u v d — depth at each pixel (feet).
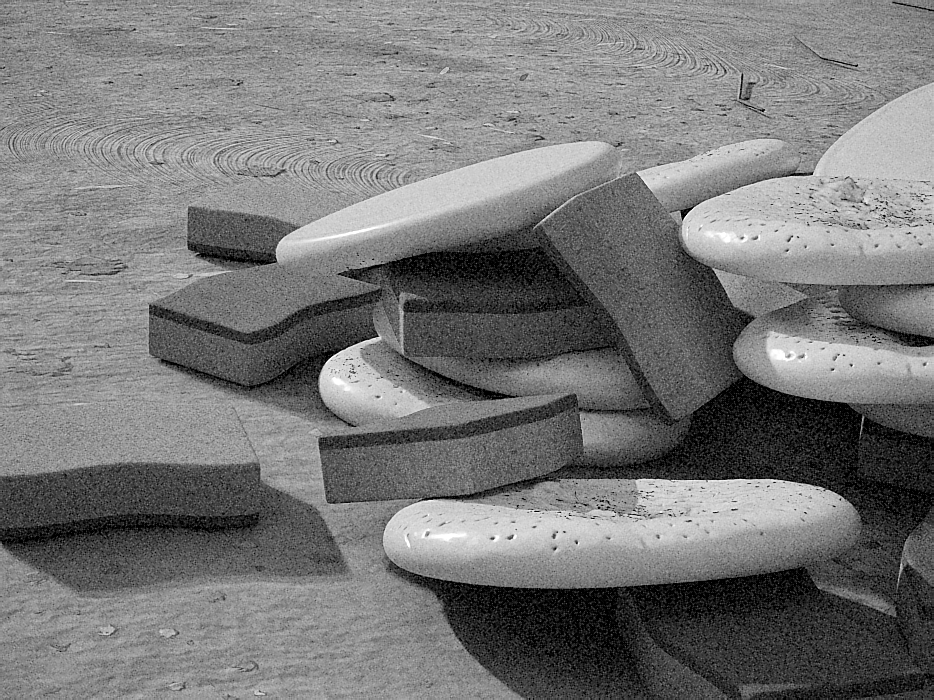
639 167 4.448
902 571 2.345
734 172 3.215
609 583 2.112
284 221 3.529
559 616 2.338
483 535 2.154
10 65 5.070
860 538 2.603
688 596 2.208
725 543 2.127
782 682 2.033
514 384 2.803
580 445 2.638
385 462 2.420
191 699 2.104
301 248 2.923
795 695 2.023
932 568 2.303
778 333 2.606
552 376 2.785
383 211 2.957
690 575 2.121
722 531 2.139
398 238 2.798
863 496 2.737
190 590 2.344
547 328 2.784
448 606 2.345
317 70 5.244
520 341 2.780
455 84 5.181
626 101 5.110
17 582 2.336
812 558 2.188
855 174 3.145
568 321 2.796
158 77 5.041
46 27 5.579
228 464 2.470
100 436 2.527
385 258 2.828
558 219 2.670
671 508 2.375
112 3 6.001
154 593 2.331
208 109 4.734
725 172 3.207
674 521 2.155
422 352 2.786
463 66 5.413
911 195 2.847
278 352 3.002
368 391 2.836
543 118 4.862
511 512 2.237
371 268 3.602
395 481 2.416
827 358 2.495
